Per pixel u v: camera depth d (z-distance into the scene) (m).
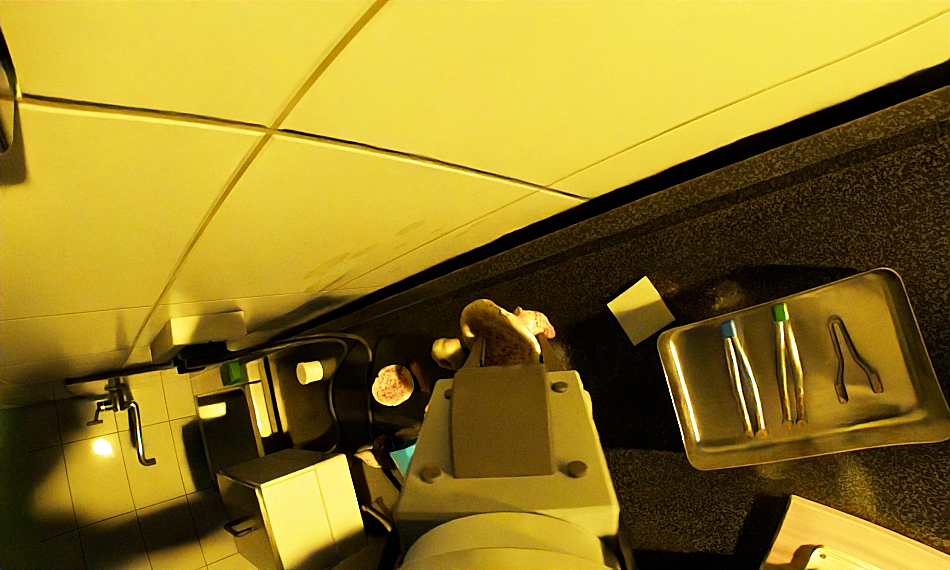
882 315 0.248
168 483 1.340
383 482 0.691
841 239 0.266
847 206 0.261
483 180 0.252
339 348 0.749
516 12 0.113
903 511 0.240
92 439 1.188
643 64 0.154
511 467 0.113
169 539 1.277
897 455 0.242
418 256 0.421
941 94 0.175
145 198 0.159
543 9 0.114
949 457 0.223
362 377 0.705
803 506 0.280
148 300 0.316
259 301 0.444
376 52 0.118
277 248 0.281
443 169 0.222
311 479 0.676
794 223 0.291
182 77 0.101
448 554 0.083
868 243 0.253
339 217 0.254
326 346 0.780
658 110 0.201
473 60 0.134
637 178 0.320
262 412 0.987
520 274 0.452
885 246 0.244
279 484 0.633
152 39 0.084
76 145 0.109
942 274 0.221
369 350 0.673
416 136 0.178
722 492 0.338
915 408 0.234
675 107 0.200
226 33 0.092
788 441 0.296
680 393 0.354
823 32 0.138
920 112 0.180
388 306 0.524
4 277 0.178
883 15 0.131
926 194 0.224
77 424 1.163
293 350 0.808
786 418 0.292
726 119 0.227
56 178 0.120
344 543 0.682
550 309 0.454
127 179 0.140
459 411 0.120
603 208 0.400
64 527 1.049
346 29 0.105
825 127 0.268
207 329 0.436
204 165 0.151
